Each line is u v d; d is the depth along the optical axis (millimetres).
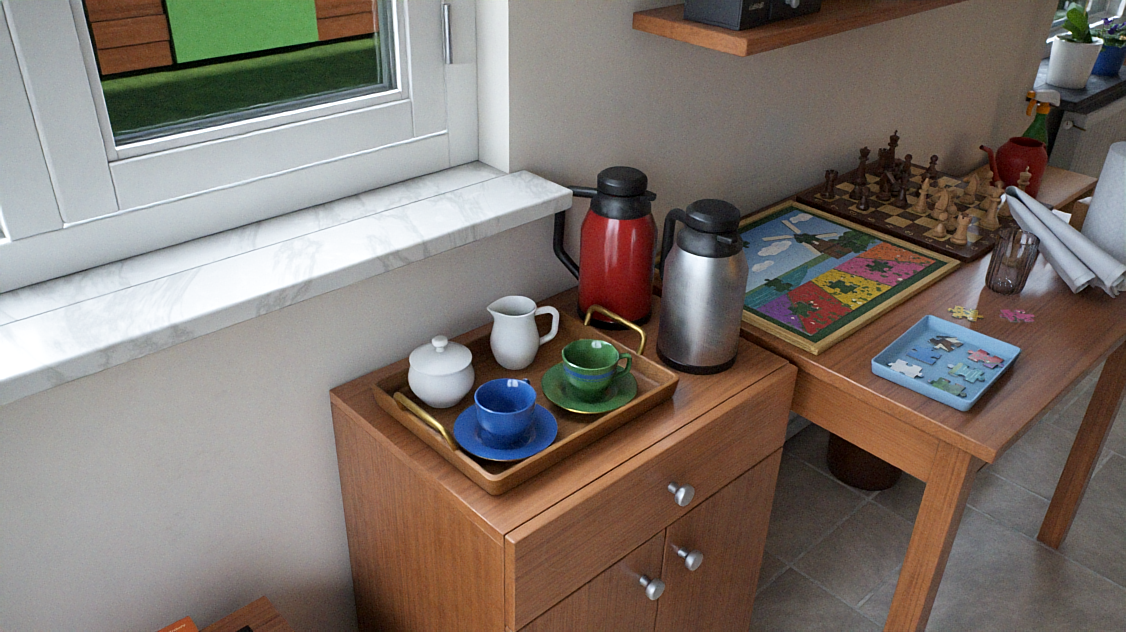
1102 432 1917
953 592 1964
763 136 1789
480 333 1414
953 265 1639
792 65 1762
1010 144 2342
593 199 1382
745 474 1376
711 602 1477
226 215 1147
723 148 1711
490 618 1130
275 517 1305
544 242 1470
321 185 1225
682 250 1269
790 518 2150
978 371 1347
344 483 1346
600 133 1461
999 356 1392
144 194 1066
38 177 980
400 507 1223
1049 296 1572
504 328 1280
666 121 1564
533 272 1480
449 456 1127
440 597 1223
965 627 1882
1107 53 2769
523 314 1326
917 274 1617
